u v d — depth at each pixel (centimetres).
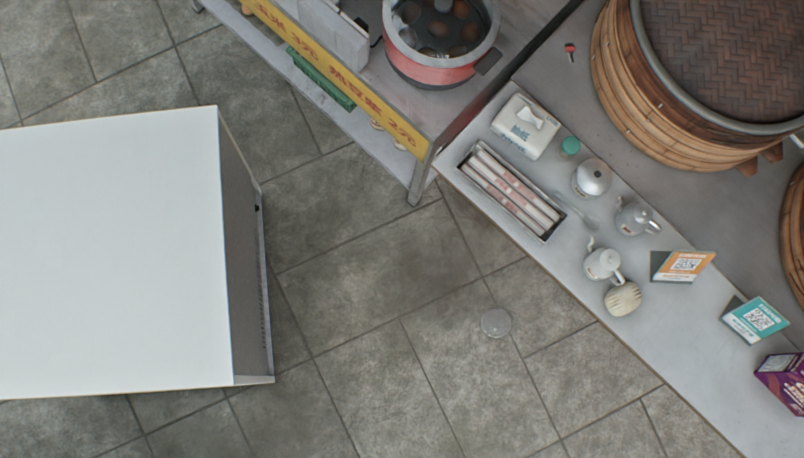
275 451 248.5
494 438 252.4
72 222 171.4
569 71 190.7
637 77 164.8
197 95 265.0
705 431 255.6
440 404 253.4
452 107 187.8
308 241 259.2
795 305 184.7
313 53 201.9
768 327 174.0
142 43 266.9
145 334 168.5
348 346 254.7
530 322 258.6
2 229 170.4
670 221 186.2
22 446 244.3
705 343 182.4
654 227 186.0
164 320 169.2
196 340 168.9
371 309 256.8
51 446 244.9
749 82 158.0
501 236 262.4
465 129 187.4
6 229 170.4
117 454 245.8
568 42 191.9
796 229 177.0
